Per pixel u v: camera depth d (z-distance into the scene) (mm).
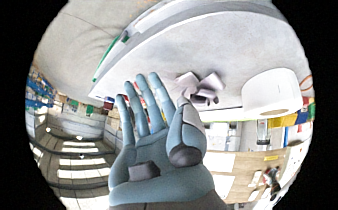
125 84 100
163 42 85
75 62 1051
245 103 128
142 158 59
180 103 92
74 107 8511
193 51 92
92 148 8338
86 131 10183
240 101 218
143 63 126
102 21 475
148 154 63
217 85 120
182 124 55
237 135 3462
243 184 290
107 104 433
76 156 4882
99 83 212
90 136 10685
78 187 1601
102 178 3890
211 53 89
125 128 100
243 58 78
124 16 500
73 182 1753
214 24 51
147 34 87
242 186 287
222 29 53
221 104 276
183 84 151
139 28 140
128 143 89
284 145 189
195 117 61
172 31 69
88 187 2227
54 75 1255
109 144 10594
